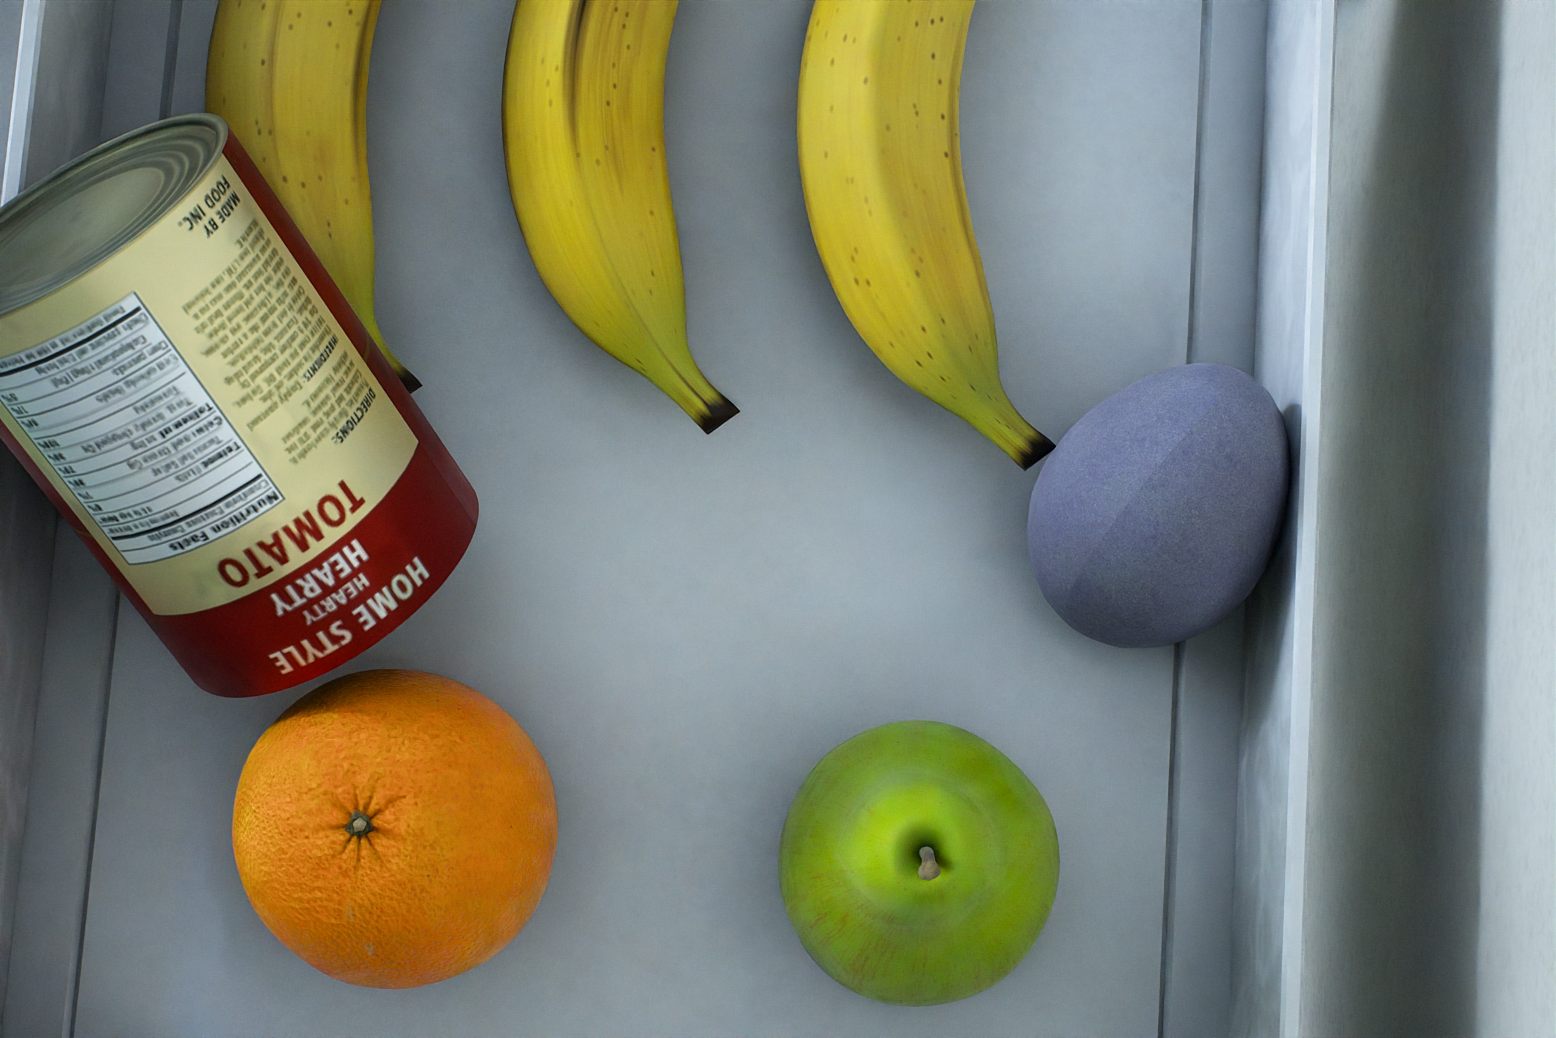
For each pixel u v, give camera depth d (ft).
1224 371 1.908
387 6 2.136
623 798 2.043
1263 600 2.001
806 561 2.075
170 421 1.723
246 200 1.749
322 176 1.999
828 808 1.846
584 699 2.054
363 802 1.811
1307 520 1.891
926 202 2.009
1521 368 1.875
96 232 1.748
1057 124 2.135
